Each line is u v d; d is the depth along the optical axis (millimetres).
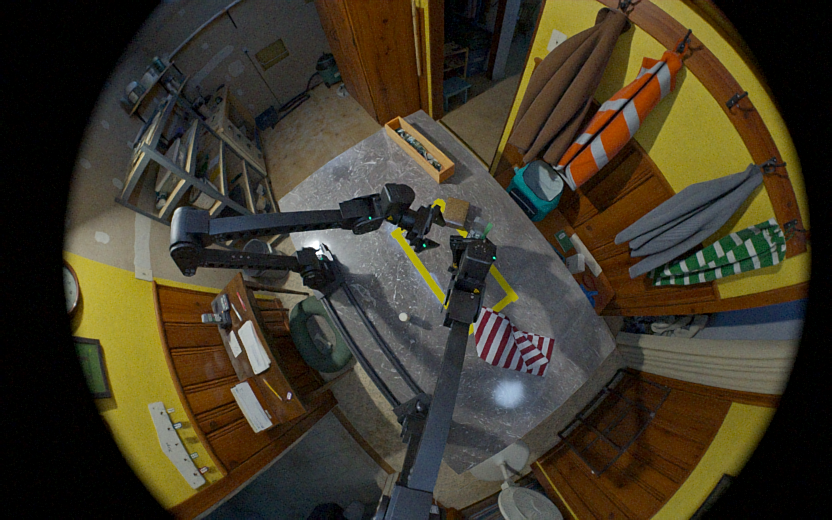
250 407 612
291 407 711
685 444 361
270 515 851
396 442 1312
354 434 1317
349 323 733
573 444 1136
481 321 727
